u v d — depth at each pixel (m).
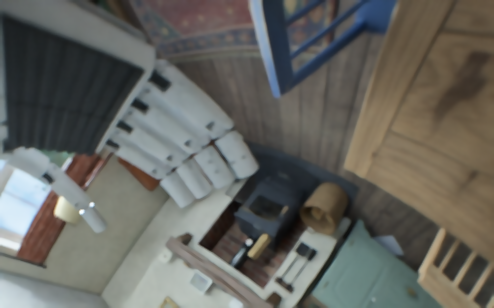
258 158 1.565
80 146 0.098
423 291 0.950
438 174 0.206
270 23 0.151
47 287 2.125
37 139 0.080
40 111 0.062
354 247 1.261
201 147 0.107
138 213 2.549
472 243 0.224
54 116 0.068
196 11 0.506
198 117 0.085
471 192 0.171
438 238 0.320
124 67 0.051
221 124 0.086
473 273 0.599
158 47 0.832
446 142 0.157
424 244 0.829
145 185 1.998
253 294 1.573
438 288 0.327
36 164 0.109
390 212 0.921
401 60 0.121
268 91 0.822
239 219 1.817
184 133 0.098
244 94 0.954
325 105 0.671
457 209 0.215
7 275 1.707
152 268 2.227
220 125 0.087
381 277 1.137
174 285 2.076
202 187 0.132
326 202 1.166
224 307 1.820
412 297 0.994
